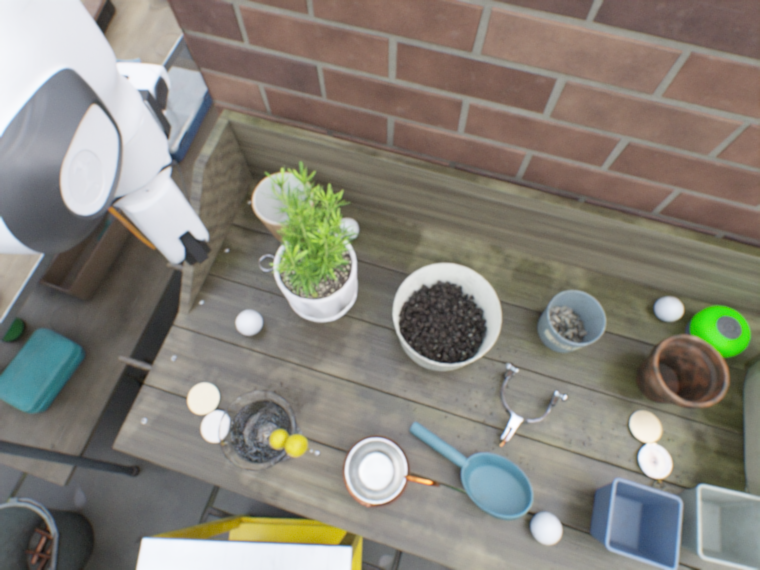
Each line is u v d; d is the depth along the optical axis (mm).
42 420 1335
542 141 722
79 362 1384
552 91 638
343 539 972
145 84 413
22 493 1543
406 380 816
